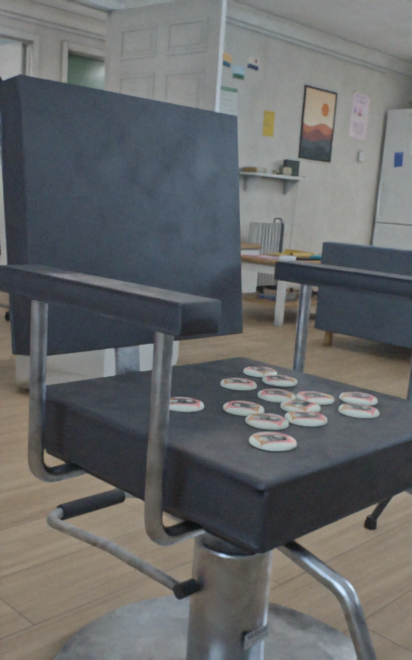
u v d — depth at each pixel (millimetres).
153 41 4909
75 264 1136
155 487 835
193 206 1303
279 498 815
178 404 1039
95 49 6932
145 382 1180
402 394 3304
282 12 6086
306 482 845
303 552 873
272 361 3802
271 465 846
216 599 1126
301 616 1426
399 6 5664
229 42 6003
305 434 970
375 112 7620
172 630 1321
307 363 3814
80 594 1483
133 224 1209
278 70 6474
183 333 755
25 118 1065
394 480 988
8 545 1664
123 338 1212
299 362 1394
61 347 1129
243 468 830
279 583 1582
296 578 1608
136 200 1211
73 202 1127
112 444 969
